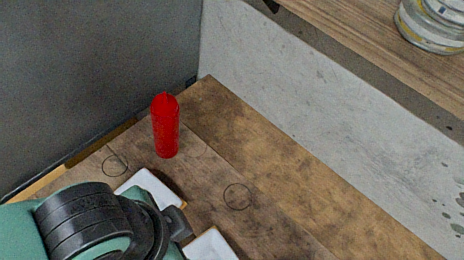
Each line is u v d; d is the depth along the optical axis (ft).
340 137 2.272
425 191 2.037
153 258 0.916
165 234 0.961
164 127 2.027
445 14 1.065
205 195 2.271
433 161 1.868
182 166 2.373
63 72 1.803
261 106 2.693
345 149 2.309
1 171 1.928
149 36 2.151
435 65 1.115
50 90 1.816
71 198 0.694
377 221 2.330
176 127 2.100
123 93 2.333
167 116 1.954
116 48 1.993
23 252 0.636
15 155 1.930
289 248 2.141
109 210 0.717
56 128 2.046
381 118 1.939
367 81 1.855
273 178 2.415
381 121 1.952
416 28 1.122
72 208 0.682
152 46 2.241
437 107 1.662
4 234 0.643
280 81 2.355
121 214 0.744
